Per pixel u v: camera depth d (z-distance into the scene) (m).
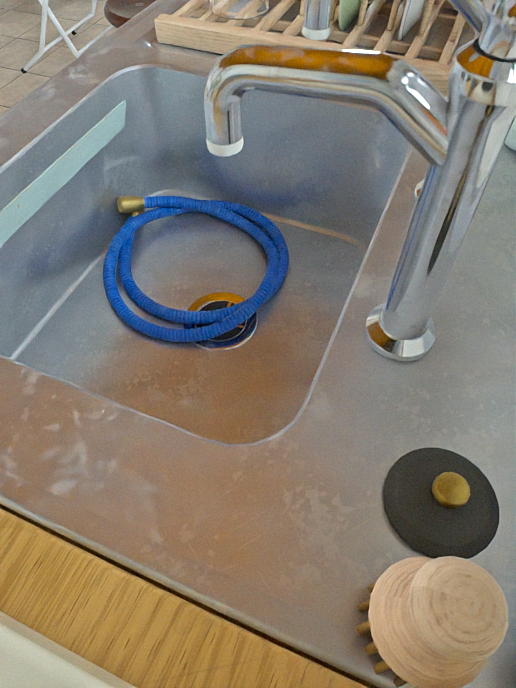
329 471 0.307
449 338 0.366
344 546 0.281
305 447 0.317
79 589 0.268
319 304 0.623
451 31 0.621
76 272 0.644
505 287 0.395
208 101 0.271
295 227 0.707
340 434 0.322
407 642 0.210
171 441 0.320
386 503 0.291
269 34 0.609
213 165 0.698
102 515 0.292
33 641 0.201
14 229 0.530
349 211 0.664
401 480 0.295
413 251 0.289
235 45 0.624
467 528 0.278
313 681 0.243
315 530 0.287
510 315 0.379
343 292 0.635
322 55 0.234
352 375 0.348
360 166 0.610
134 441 0.320
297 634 0.254
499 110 0.209
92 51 0.638
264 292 0.595
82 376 0.563
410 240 0.289
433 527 0.279
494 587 0.192
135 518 0.291
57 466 0.310
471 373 0.348
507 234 0.432
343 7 0.600
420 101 0.227
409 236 0.289
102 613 0.261
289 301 0.626
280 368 0.568
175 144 0.697
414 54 0.581
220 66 0.255
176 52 0.650
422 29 0.602
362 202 0.644
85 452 0.316
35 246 0.565
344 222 0.680
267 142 0.637
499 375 0.347
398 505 0.287
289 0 0.679
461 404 0.334
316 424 0.326
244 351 0.582
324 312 0.616
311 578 0.271
